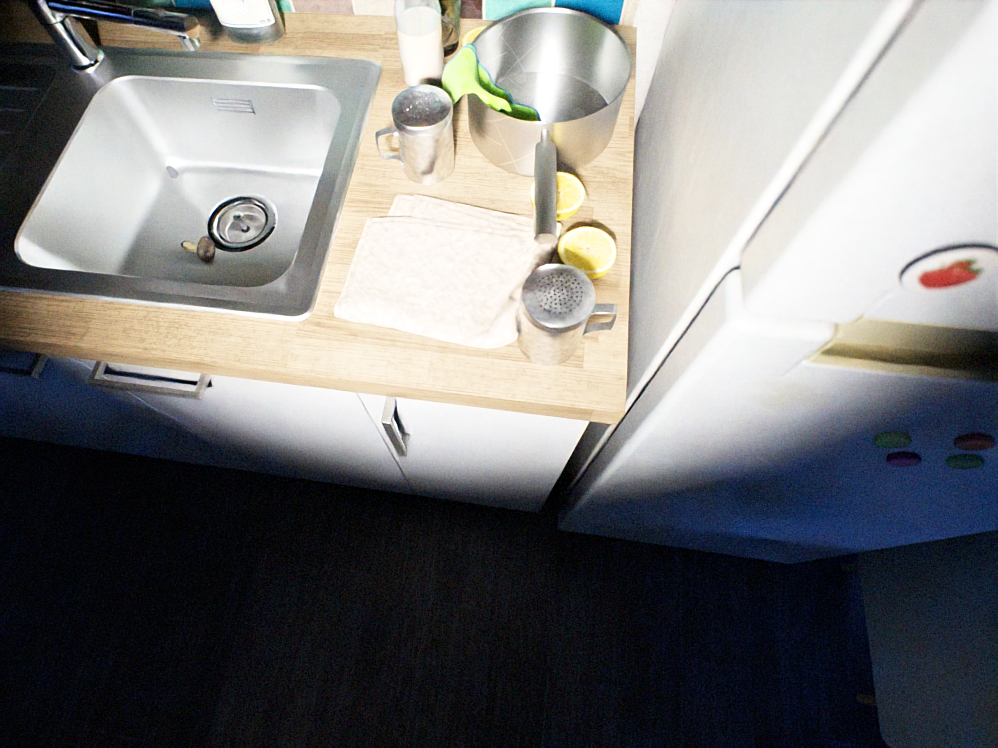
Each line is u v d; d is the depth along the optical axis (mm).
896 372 420
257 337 641
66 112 810
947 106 222
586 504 1022
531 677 1275
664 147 674
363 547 1415
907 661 1041
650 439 640
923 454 556
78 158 801
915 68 230
